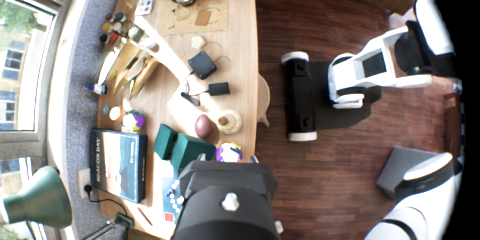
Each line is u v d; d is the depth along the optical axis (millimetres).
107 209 765
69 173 631
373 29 899
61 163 545
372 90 703
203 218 108
